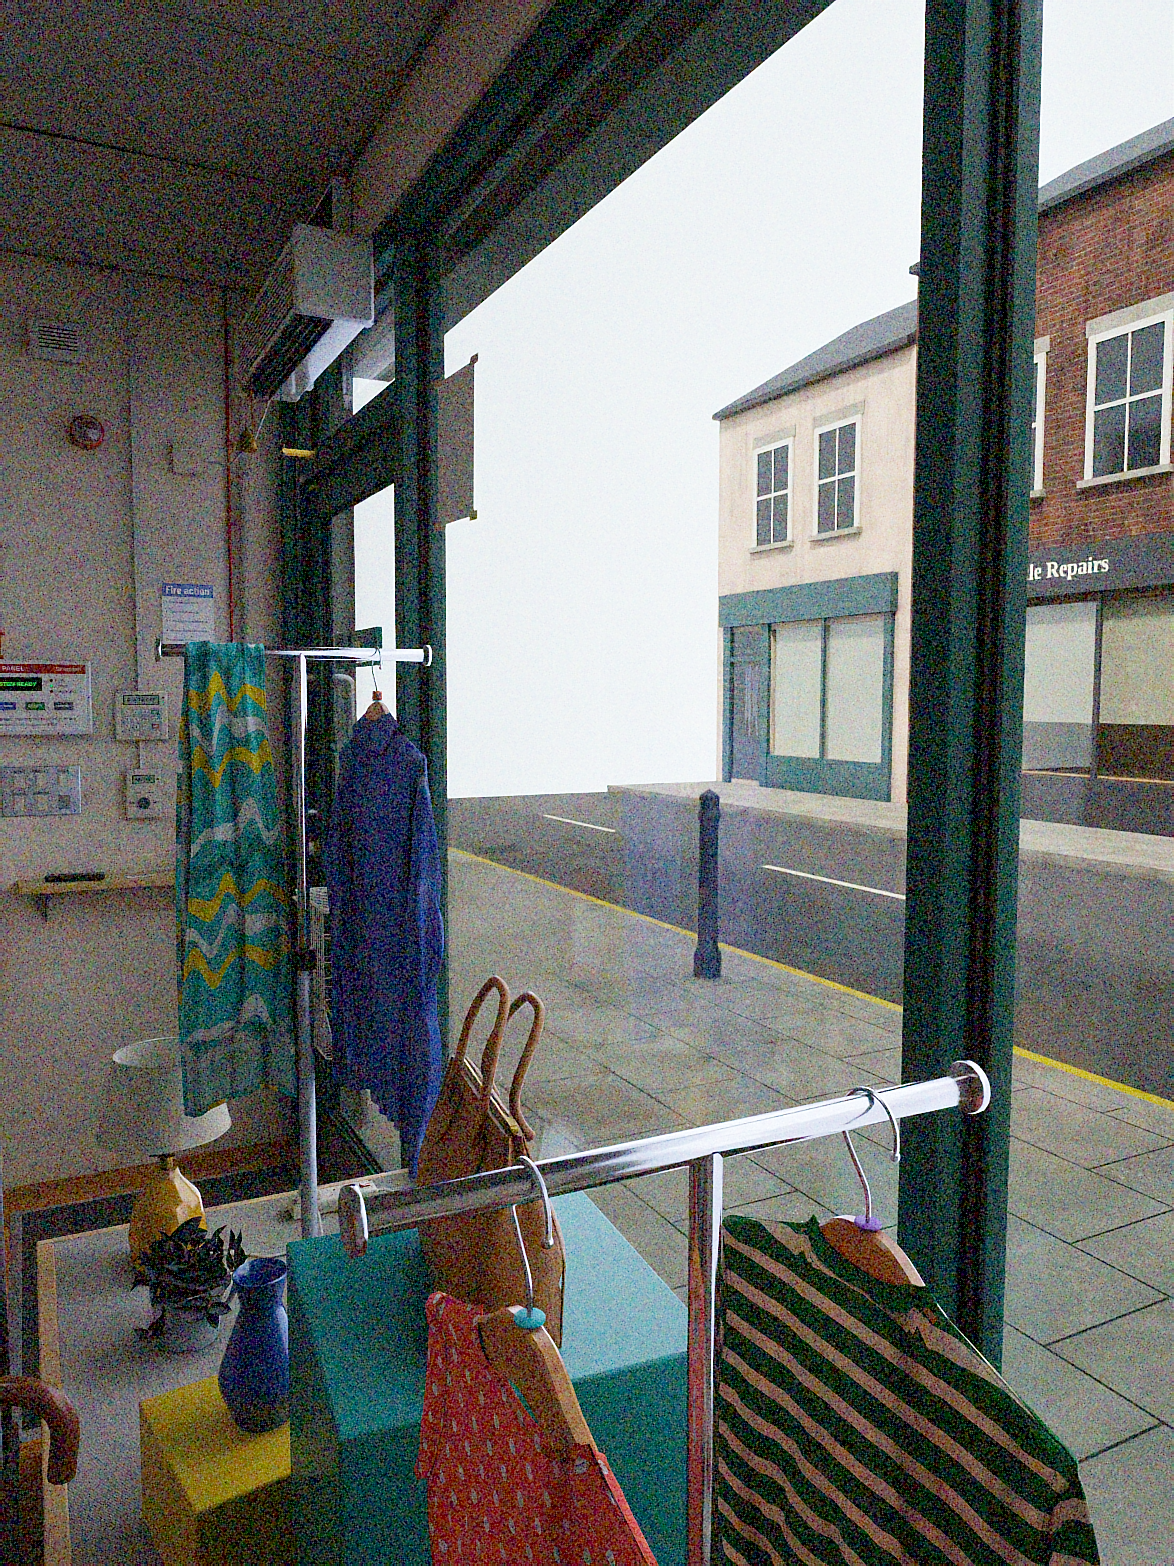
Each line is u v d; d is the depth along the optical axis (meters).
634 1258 1.206
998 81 0.976
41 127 2.461
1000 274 0.991
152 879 3.287
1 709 3.146
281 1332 1.344
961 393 0.988
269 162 2.618
